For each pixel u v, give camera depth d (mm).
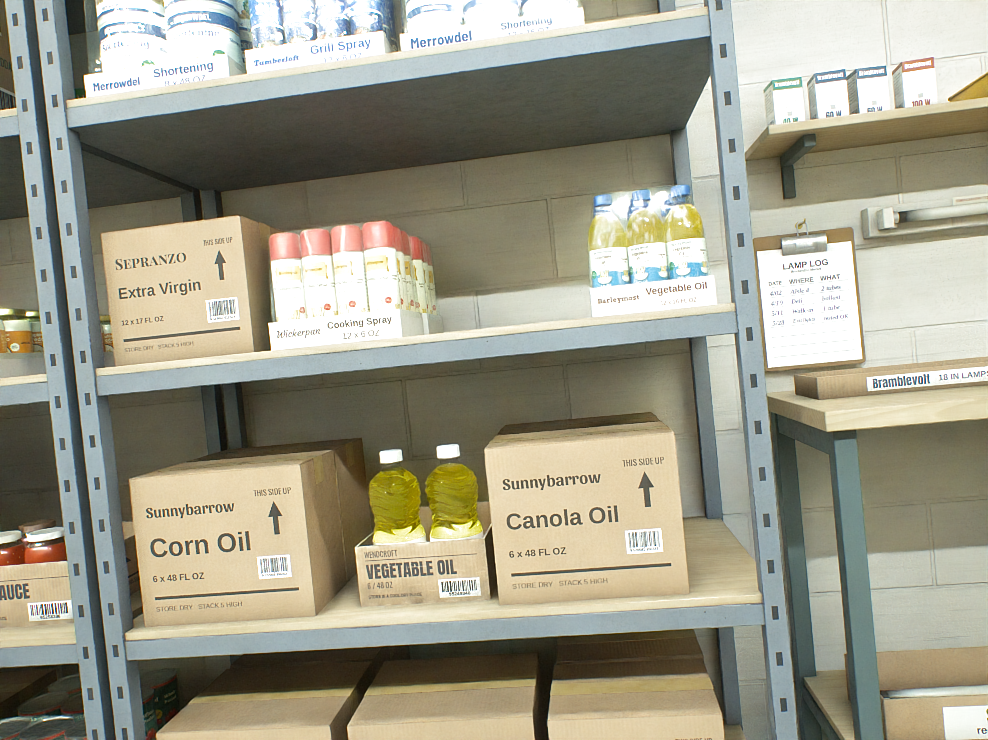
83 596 1405
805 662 1801
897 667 1658
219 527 1406
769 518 1264
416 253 1567
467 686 1500
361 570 1419
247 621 1402
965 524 1817
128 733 1404
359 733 1386
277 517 1394
